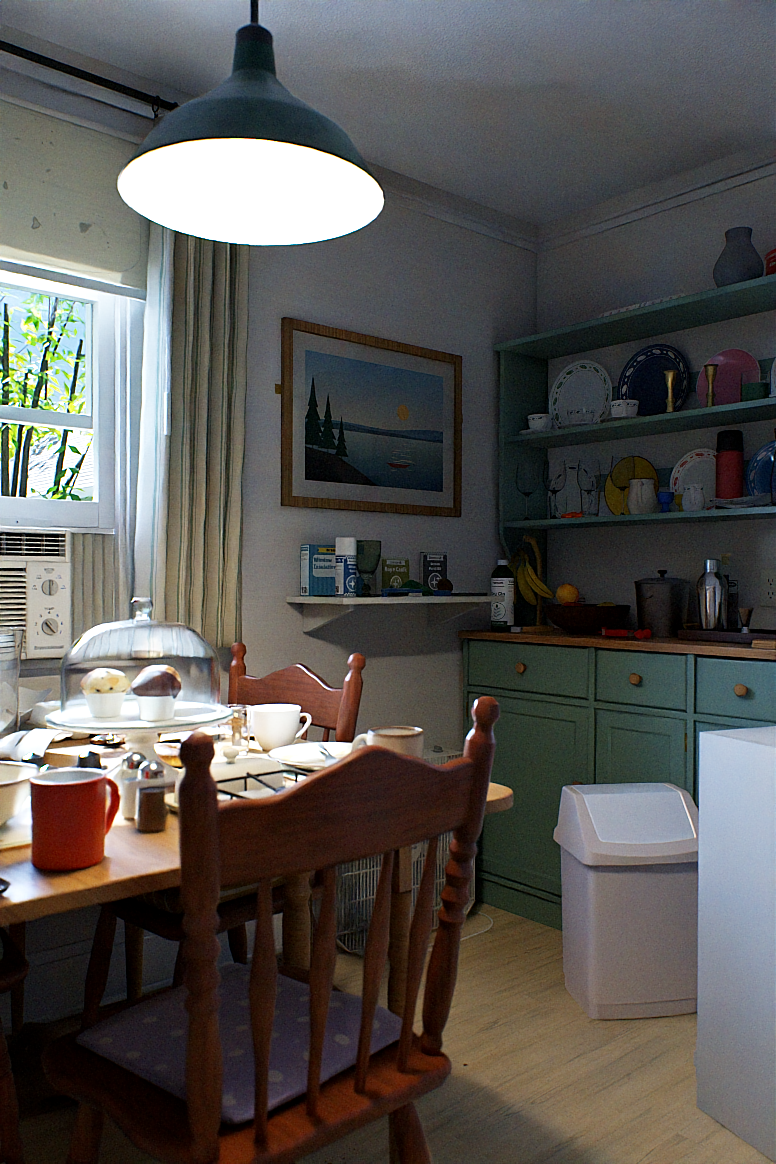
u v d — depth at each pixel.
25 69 2.226
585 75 2.417
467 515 3.222
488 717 1.215
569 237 3.314
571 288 3.323
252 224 1.403
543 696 2.917
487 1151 1.770
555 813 2.891
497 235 3.286
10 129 2.141
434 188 3.105
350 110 2.603
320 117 1.153
